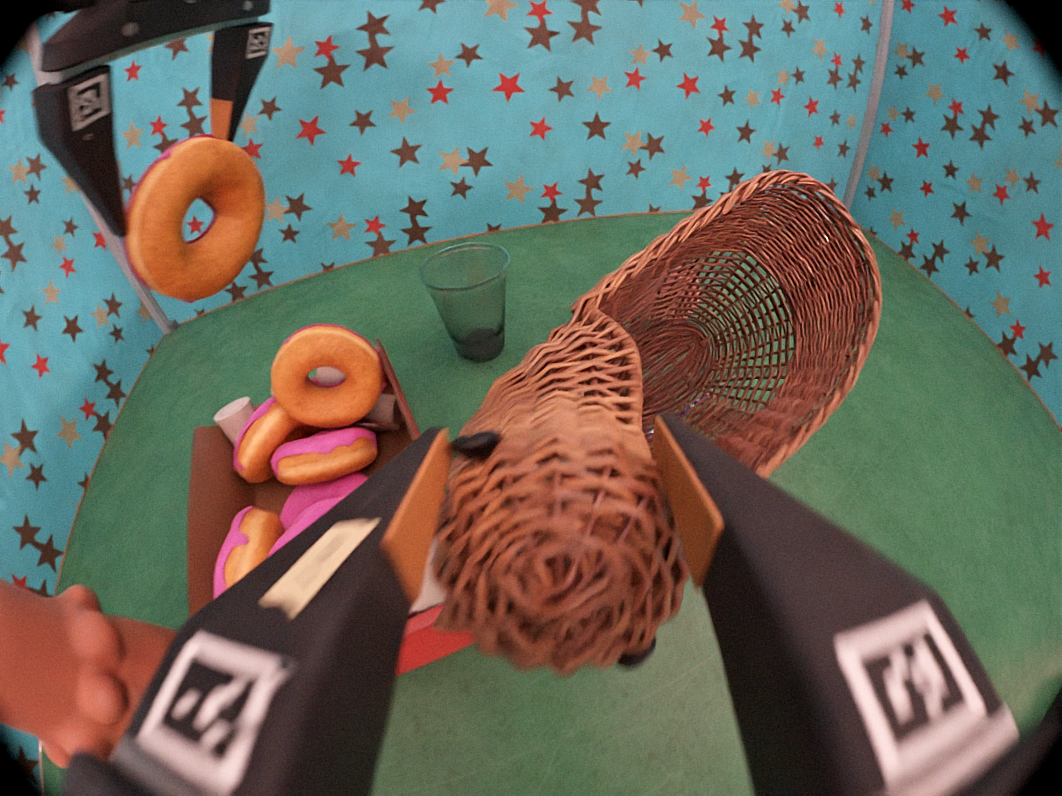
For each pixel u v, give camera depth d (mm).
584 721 216
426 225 649
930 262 537
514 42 436
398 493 73
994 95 214
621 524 84
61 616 100
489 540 86
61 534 289
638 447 118
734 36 437
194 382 494
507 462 94
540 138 568
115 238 441
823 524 51
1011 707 103
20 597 76
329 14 336
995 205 327
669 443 85
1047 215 217
